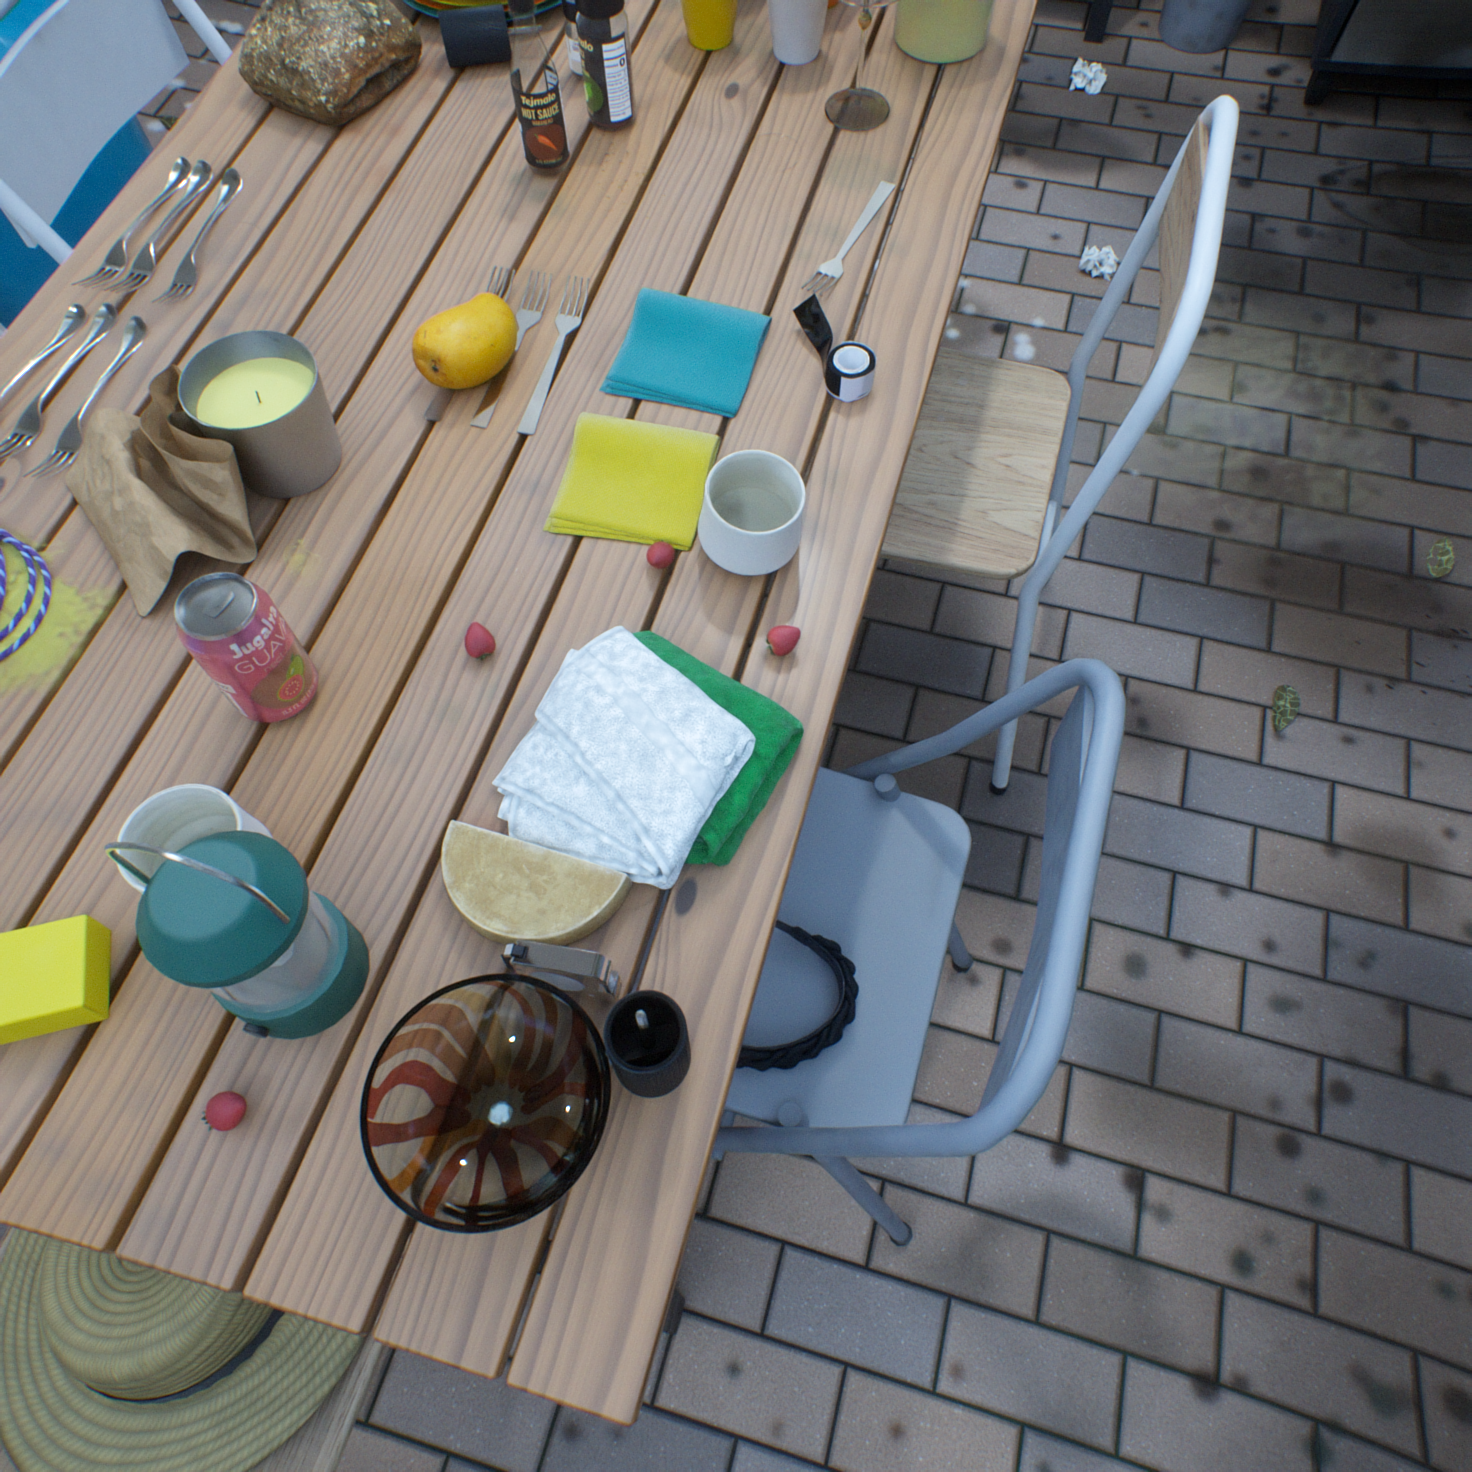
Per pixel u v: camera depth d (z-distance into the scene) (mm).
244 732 884
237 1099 729
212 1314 855
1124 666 1768
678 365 1060
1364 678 1752
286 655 834
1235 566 1856
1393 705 1729
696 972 787
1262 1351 1326
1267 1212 1395
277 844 683
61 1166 735
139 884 768
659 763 794
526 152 1177
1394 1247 1377
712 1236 1388
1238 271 2182
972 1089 1466
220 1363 883
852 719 1730
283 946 660
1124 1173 1417
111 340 1087
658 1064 689
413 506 989
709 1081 753
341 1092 753
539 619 935
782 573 951
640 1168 728
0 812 854
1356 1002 1516
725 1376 1319
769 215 1164
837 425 1029
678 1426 1296
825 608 934
